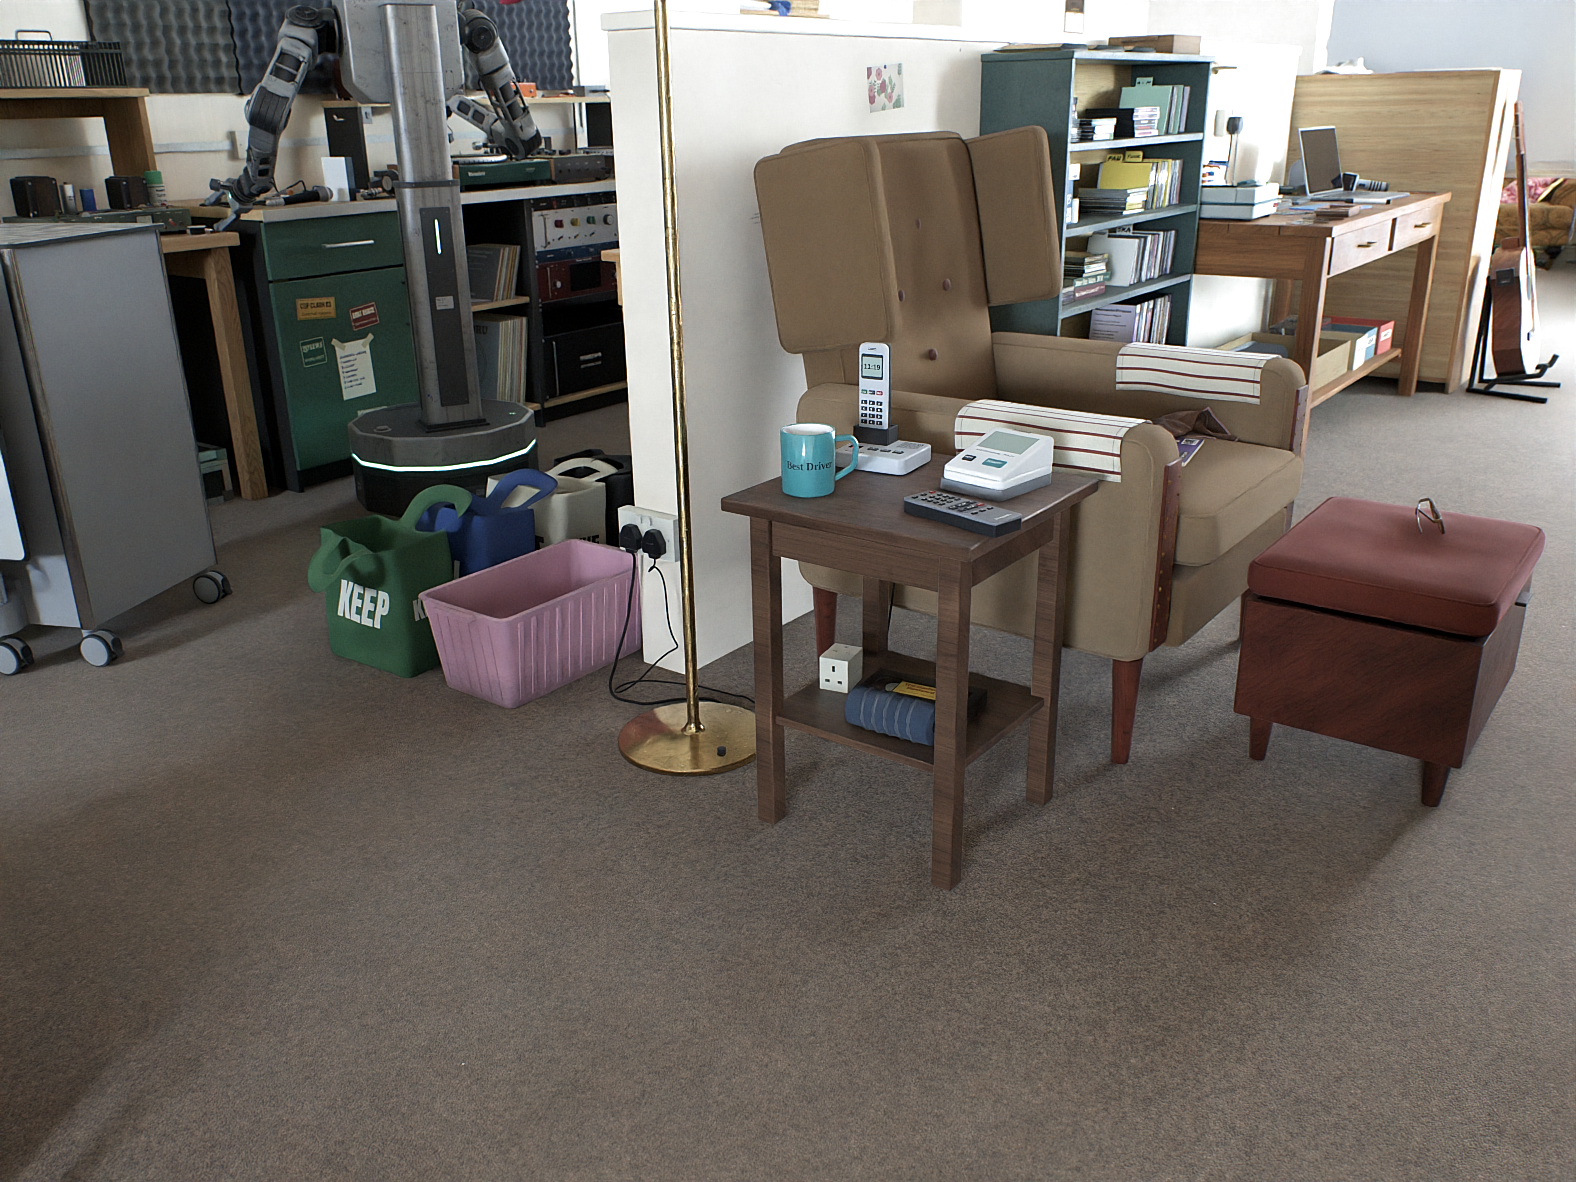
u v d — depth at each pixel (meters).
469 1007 1.701
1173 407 2.681
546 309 4.684
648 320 2.457
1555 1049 1.585
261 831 2.129
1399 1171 1.411
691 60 2.335
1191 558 2.180
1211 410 2.623
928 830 2.089
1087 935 1.819
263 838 2.108
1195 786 2.204
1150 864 1.984
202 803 2.219
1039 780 2.139
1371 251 4.052
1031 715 2.060
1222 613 2.933
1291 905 1.876
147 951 1.829
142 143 3.839
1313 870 1.959
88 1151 1.478
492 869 2.008
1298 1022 1.640
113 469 2.773
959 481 1.925
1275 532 2.548
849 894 1.925
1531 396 4.826
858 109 2.765
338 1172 1.441
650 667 2.567
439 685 2.654
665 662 2.701
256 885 1.980
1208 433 2.574
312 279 3.883
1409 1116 1.487
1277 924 1.834
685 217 2.403
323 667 2.752
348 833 2.117
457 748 2.391
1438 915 1.846
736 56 2.428
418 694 2.615
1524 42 4.920
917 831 2.087
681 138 2.354
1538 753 2.288
